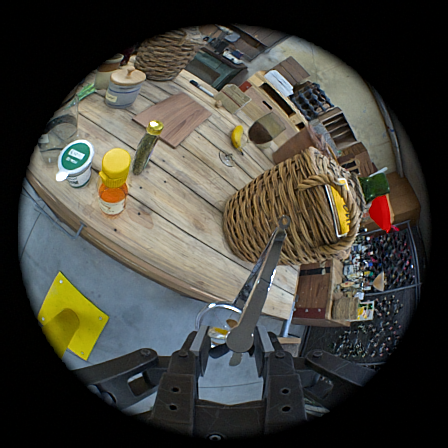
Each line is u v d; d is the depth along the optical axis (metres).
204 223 0.390
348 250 0.269
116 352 0.713
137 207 0.297
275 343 0.079
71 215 0.257
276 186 0.278
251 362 1.376
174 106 0.395
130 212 0.286
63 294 0.592
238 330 0.083
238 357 0.078
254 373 1.359
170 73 0.361
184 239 0.349
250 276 0.165
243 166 0.537
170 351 0.963
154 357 0.056
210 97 0.539
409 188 1.177
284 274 0.548
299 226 0.253
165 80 0.396
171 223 0.345
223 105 0.571
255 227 0.323
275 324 1.721
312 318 0.875
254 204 0.311
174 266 0.322
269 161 0.668
